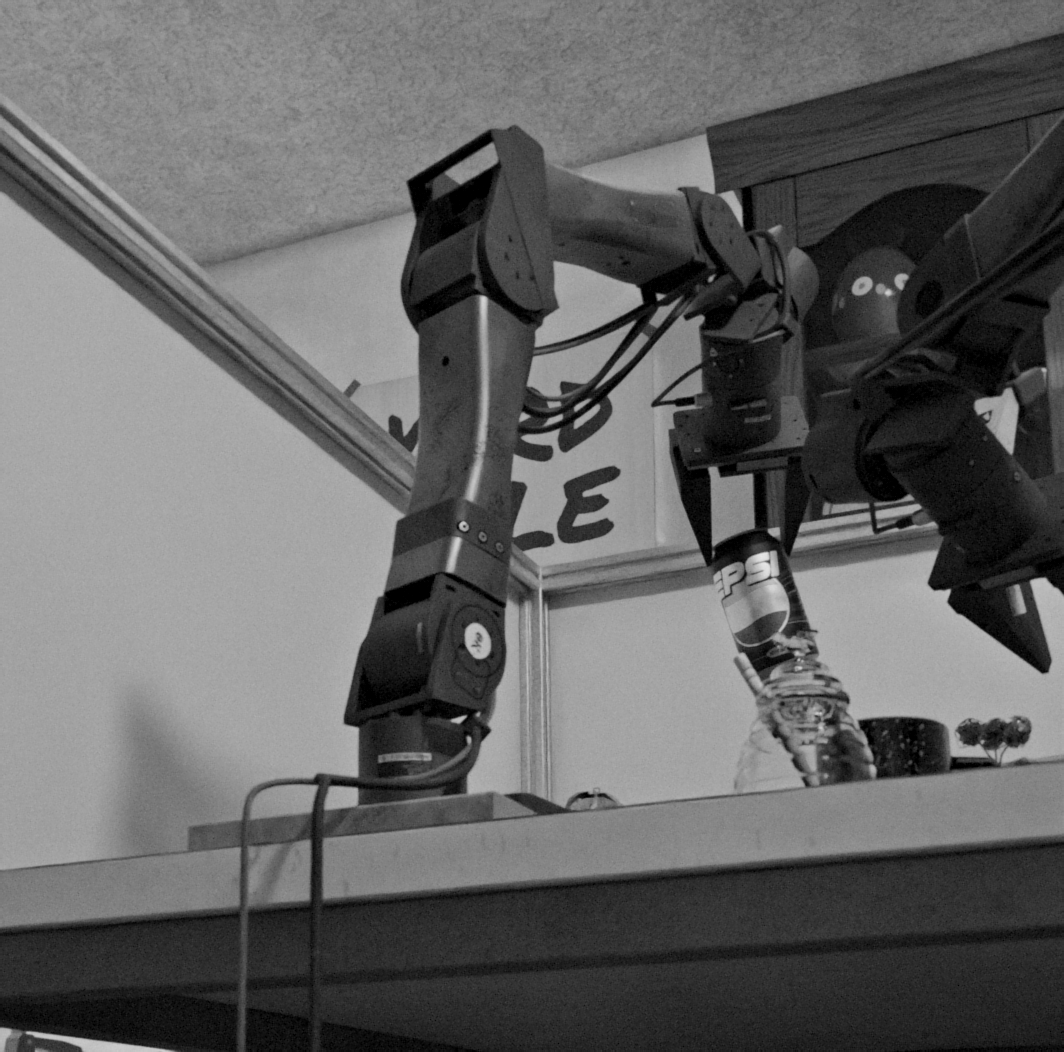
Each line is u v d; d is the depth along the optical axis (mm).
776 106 2704
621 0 2462
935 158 2237
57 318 1278
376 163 2845
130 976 929
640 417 2728
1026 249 920
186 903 911
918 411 1074
